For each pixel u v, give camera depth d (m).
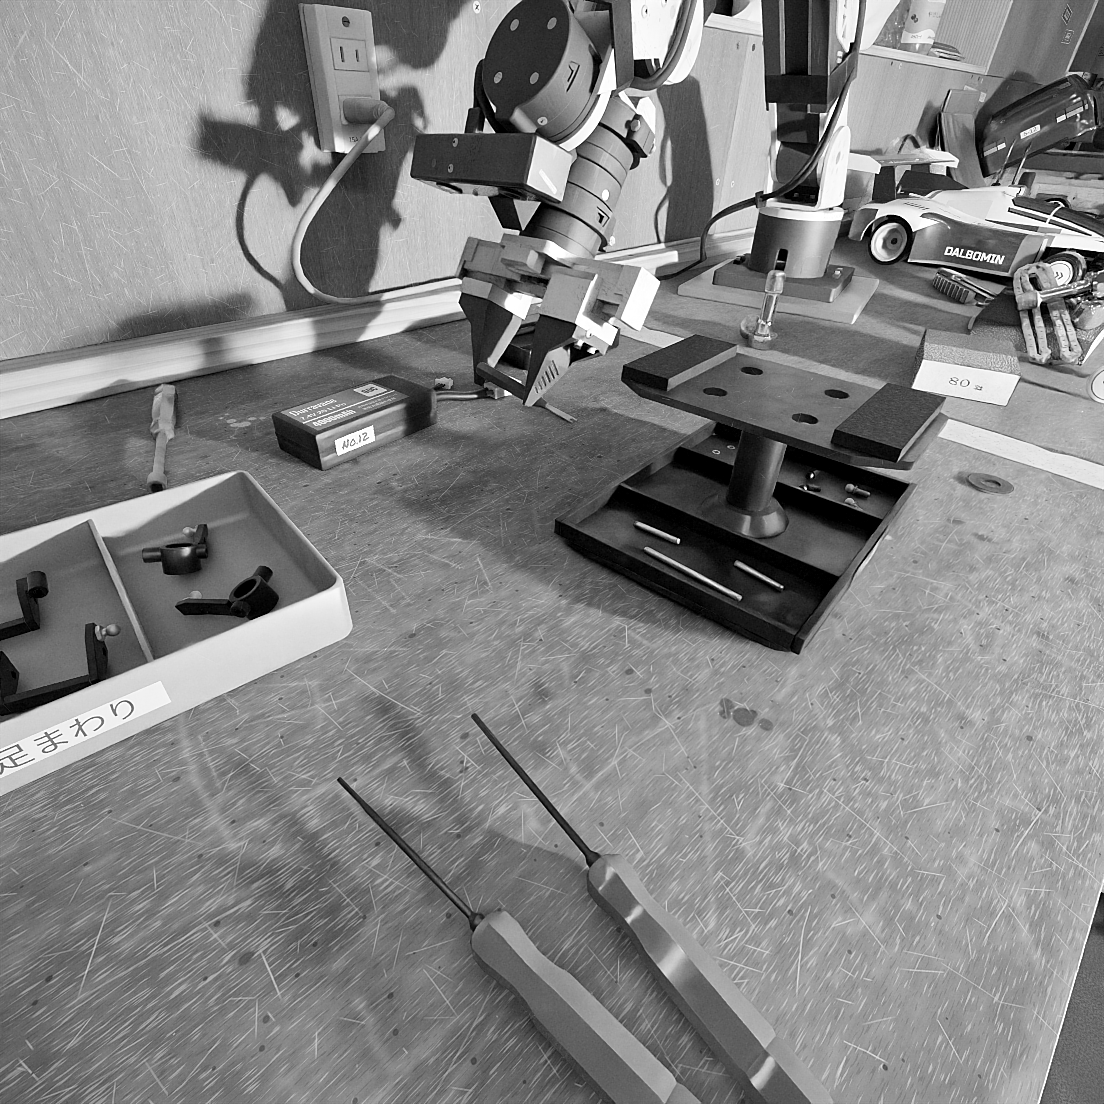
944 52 1.244
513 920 0.162
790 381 0.306
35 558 0.272
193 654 0.214
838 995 0.160
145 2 0.393
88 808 0.194
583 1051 0.140
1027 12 1.331
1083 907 0.180
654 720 0.229
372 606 0.275
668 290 0.763
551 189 0.344
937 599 0.292
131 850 0.184
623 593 0.288
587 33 0.372
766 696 0.240
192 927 0.168
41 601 0.266
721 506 0.325
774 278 0.551
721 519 0.322
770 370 0.318
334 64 0.459
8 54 0.363
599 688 0.241
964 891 0.182
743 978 0.162
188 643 0.249
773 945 0.169
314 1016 0.152
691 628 0.270
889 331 0.652
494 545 0.315
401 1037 0.150
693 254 0.849
